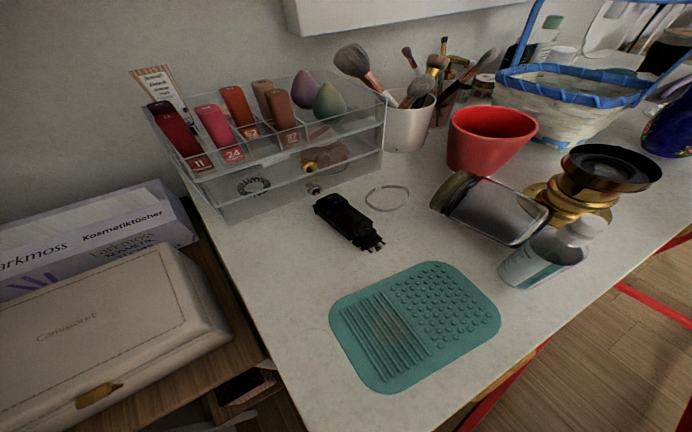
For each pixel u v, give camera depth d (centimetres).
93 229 35.1
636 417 75.3
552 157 45.6
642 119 53.9
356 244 32.1
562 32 71.5
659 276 105.3
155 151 42.6
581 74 46.7
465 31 55.2
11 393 20.9
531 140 46.6
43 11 26.9
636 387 80.2
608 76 44.3
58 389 21.0
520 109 44.3
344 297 28.4
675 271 106.7
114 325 24.4
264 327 26.7
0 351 23.0
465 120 41.5
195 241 41.1
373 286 29.2
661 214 36.2
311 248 33.3
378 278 30.3
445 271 30.2
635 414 75.8
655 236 33.7
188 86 38.1
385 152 47.4
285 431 74.5
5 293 31.5
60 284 27.4
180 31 33.2
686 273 106.0
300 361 24.6
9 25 26.5
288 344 25.6
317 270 31.1
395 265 31.4
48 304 25.9
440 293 28.5
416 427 21.2
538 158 45.5
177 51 34.5
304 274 30.8
